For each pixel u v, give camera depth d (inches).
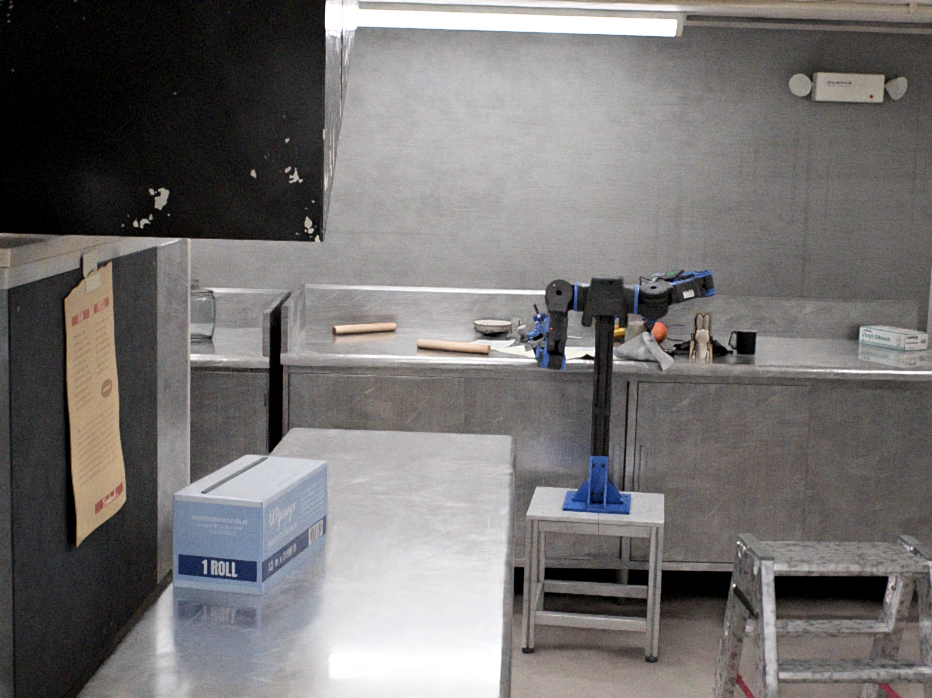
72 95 85.43
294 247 237.40
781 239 239.42
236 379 209.65
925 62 236.02
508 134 235.80
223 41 85.23
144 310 108.01
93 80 85.34
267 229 86.84
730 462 213.63
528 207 237.54
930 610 134.78
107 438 97.89
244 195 86.52
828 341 237.68
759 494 214.42
